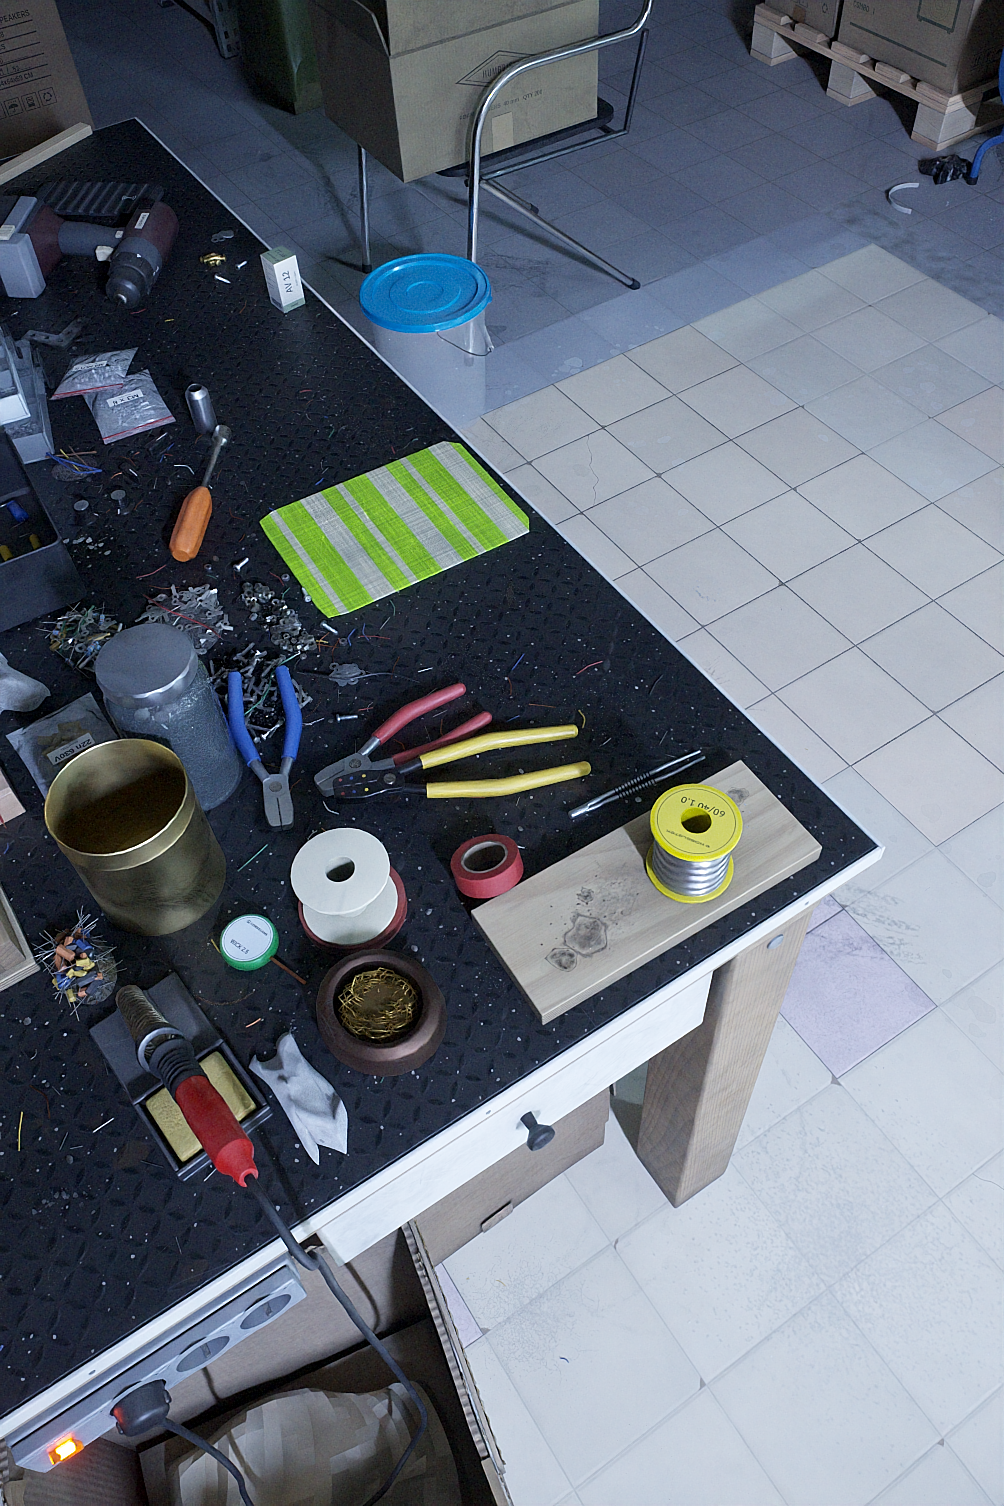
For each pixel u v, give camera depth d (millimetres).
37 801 965
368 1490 1170
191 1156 766
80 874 834
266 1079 796
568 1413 1420
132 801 905
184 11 4077
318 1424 1215
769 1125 1622
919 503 2378
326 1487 1164
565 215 3128
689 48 3716
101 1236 751
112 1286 732
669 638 1045
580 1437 1404
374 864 838
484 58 2292
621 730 983
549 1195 1578
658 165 3269
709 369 2684
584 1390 1434
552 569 1104
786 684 2104
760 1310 1480
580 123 2516
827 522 2356
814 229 3029
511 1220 1560
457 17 2205
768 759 958
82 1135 792
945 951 1771
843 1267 1507
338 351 1335
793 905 876
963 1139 1599
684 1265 1517
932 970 1753
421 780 960
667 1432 1403
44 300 1428
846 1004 1726
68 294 1434
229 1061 813
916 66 3193
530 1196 1578
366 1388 1264
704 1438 1398
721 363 2696
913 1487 1359
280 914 890
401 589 1097
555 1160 1531
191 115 3586
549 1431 1410
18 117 3078
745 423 2560
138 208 1439
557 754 970
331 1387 1266
